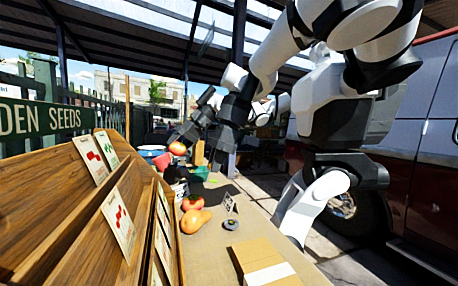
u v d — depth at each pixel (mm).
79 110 412
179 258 370
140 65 10834
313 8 235
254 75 374
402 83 548
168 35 8101
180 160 1194
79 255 183
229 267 395
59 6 6789
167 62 10427
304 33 265
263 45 324
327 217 1844
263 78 374
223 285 354
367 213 1500
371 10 202
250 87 389
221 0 6153
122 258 283
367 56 346
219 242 469
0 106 223
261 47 330
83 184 315
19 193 195
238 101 410
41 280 160
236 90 424
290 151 2329
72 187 283
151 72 11441
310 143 655
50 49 9470
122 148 530
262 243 441
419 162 1195
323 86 528
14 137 242
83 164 331
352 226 1613
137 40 8237
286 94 831
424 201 1183
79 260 182
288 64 10694
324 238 1663
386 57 344
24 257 186
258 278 345
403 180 1269
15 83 642
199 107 652
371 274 1321
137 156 550
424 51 1278
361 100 527
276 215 723
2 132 226
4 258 168
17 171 198
